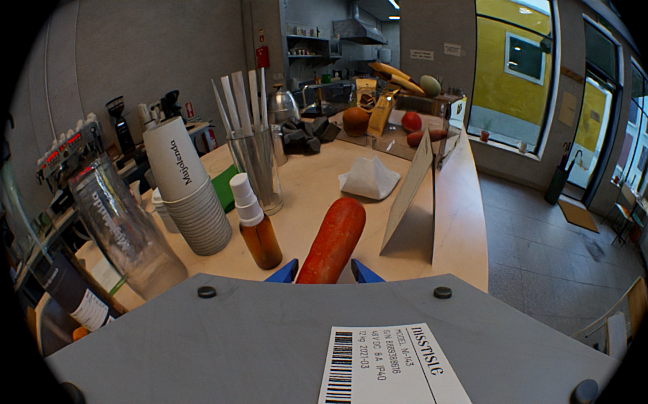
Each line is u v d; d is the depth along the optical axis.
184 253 0.255
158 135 0.160
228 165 0.503
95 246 0.232
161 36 1.108
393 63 6.598
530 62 2.361
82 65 0.449
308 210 0.335
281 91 0.632
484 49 2.935
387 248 0.260
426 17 1.613
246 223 0.196
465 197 0.336
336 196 0.363
